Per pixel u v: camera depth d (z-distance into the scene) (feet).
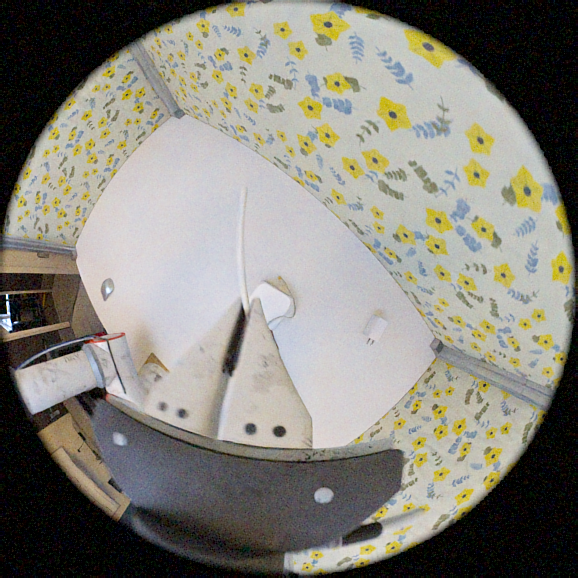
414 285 1.353
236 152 1.549
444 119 0.250
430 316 1.443
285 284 1.560
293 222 1.578
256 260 1.579
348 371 1.618
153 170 1.528
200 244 1.566
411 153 0.512
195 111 1.328
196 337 1.584
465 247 0.612
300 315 1.597
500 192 0.249
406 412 1.418
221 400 0.225
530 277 0.248
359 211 1.235
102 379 0.747
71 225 1.237
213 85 0.755
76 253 1.492
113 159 1.279
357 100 0.449
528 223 0.175
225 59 0.433
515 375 0.440
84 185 1.092
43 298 3.816
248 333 0.292
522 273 0.297
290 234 1.580
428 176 0.536
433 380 1.435
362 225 1.360
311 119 0.737
